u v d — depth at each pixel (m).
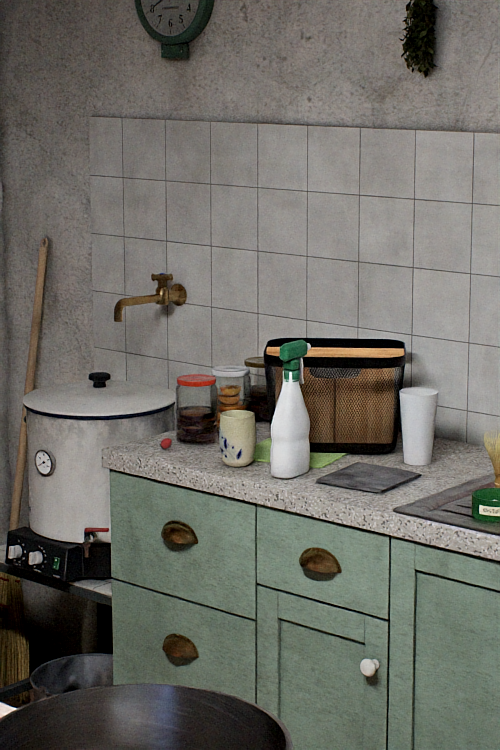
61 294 4.401
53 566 3.822
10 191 4.479
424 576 3.041
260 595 3.311
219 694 1.356
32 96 4.360
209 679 3.444
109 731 1.374
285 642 3.297
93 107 4.216
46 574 3.849
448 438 3.626
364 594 3.132
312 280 3.812
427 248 3.586
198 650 3.453
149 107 4.089
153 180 4.100
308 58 3.737
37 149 4.381
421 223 3.587
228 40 3.888
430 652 3.058
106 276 4.263
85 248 4.312
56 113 4.310
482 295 3.511
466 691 3.017
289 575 3.251
